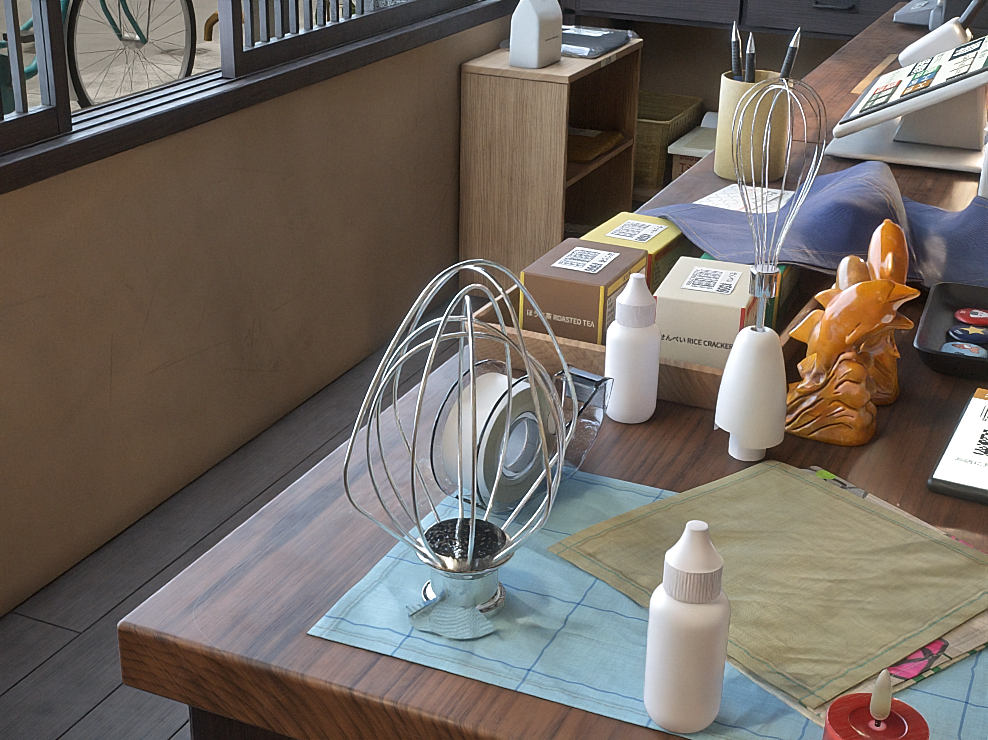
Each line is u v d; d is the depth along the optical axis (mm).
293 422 2918
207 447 2700
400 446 842
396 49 3097
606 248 997
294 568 713
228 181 2606
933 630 668
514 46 3376
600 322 936
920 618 676
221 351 2686
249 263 2720
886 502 787
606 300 934
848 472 825
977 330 1008
